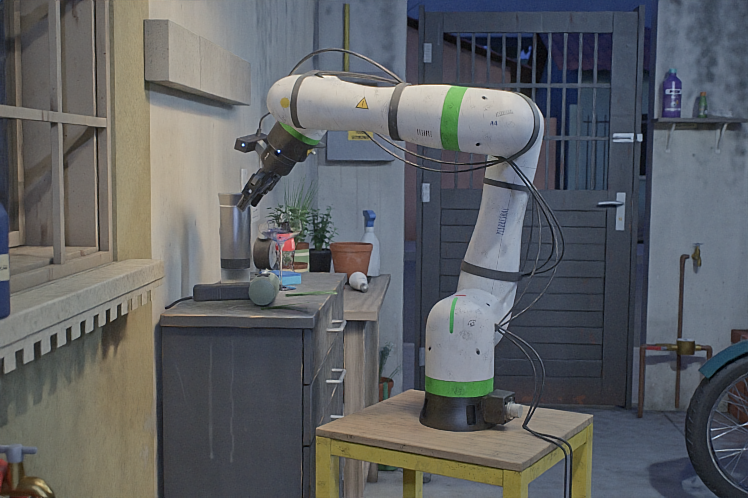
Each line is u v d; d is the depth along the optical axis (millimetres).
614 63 4853
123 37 1828
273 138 2166
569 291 4985
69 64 1753
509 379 5028
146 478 2019
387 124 1935
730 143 4857
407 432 1899
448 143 1903
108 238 1789
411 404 2117
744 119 4665
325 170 4979
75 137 1765
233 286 2146
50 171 1773
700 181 4882
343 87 1969
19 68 1747
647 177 5001
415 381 5055
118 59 1801
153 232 2044
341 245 3489
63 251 1573
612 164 4899
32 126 1767
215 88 2368
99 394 1724
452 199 4959
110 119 1786
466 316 1898
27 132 1769
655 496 3710
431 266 4996
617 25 4835
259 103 3269
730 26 4805
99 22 1753
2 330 1166
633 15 4826
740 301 4925
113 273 1632
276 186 3651
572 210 4948
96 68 1767
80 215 1778
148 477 2034
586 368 5007
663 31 4824
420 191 4963
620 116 4875
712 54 4822
